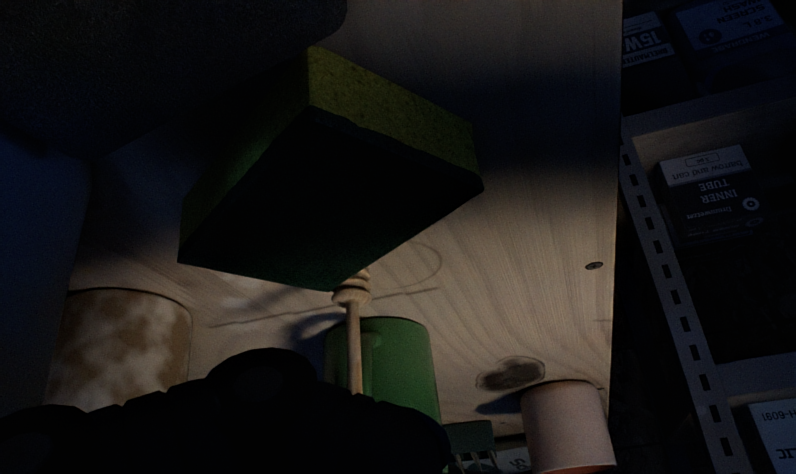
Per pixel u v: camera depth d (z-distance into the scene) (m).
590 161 0.228
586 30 0.169
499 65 0.179
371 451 0.083
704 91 1.052
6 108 0.137
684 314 0.703
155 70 0.130
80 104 0.138
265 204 0.180
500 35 0.169
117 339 0.280
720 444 0.625
